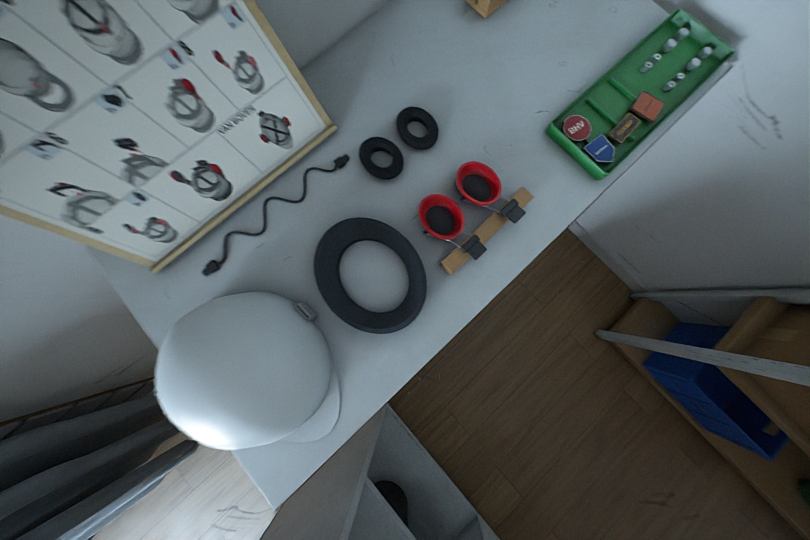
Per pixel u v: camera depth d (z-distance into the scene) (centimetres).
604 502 108.0
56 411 73.1
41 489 57.2
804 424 64.5
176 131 33.9
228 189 41.7
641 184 83.7
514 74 48.6
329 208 44.4
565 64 48.9
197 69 31.7
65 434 66.0
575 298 121.3
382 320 38.8
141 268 42.7
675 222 83.7
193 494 108.3
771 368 58.8
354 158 45.9
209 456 110.6
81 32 25.4
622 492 108.6
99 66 27.2
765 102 52.0
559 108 47.5
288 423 32.2
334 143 46.3
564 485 109.0
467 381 115.5
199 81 32.4
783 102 50.3
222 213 42.4
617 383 115.4
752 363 62.4
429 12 50.8
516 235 43.7
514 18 50.6
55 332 55.8
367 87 48.1
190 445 89.6
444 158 45.9
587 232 119.1
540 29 50.2
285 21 42.3
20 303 46.4
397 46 49.5
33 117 26.6
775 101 50.9
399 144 46.3
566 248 125.1
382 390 39.8
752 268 75.4
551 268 123.5
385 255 43.1
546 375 115.9
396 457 101.6
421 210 41.9
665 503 107.9
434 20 50.5
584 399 114.3
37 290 46.8
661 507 107.7
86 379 74.5
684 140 66.7
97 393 83.3
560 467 110.0
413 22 50.4
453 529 97.7
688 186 73.5
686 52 48.9
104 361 74.1
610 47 49.5
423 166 45.6
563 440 111.7
